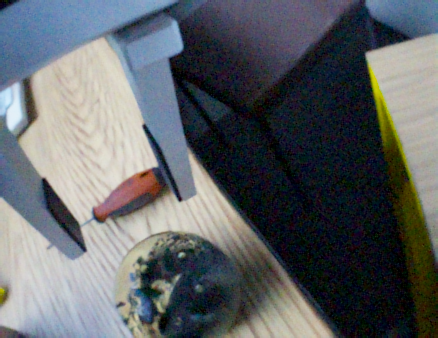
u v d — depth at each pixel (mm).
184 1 2093
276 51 728
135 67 104
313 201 1061
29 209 119
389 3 1346
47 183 136
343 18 720
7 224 407
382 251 888
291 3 797
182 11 2029
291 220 1062
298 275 963
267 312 221
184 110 1536
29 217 121
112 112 416
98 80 475
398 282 824
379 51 499
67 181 388
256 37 781
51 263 333
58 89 526
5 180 107
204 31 885
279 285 228
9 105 541
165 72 115
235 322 227
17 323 312
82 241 147
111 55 498
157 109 122
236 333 222
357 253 919
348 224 974
